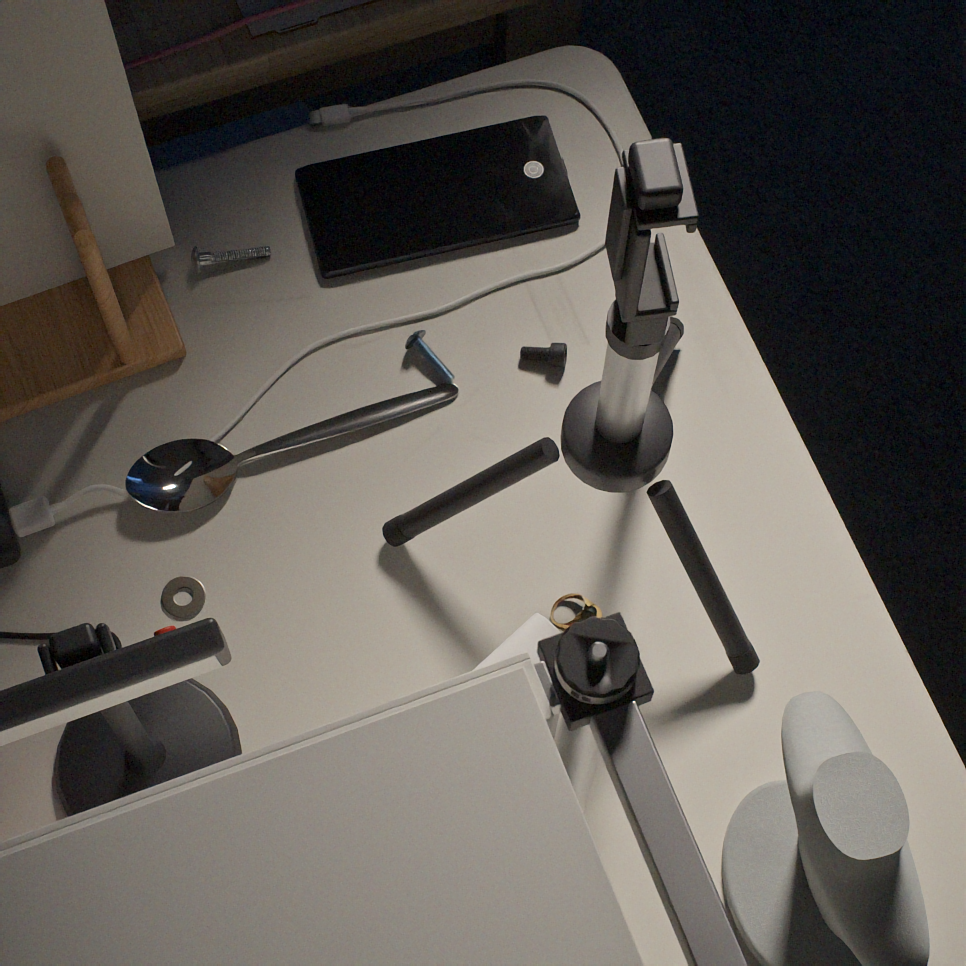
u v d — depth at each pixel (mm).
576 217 967
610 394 765
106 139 856
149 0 1034
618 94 1009
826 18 1946
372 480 910
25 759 850
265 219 973
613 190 639
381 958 467
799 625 880
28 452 915
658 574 890
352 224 963
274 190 981
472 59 1920
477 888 474
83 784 834
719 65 1919
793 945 808
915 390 1760
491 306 952
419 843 479
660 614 881
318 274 959
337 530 899
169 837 479
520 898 473
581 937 469
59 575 888
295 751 489
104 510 903
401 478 911
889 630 879
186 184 982
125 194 898
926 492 1716
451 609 882
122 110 843
